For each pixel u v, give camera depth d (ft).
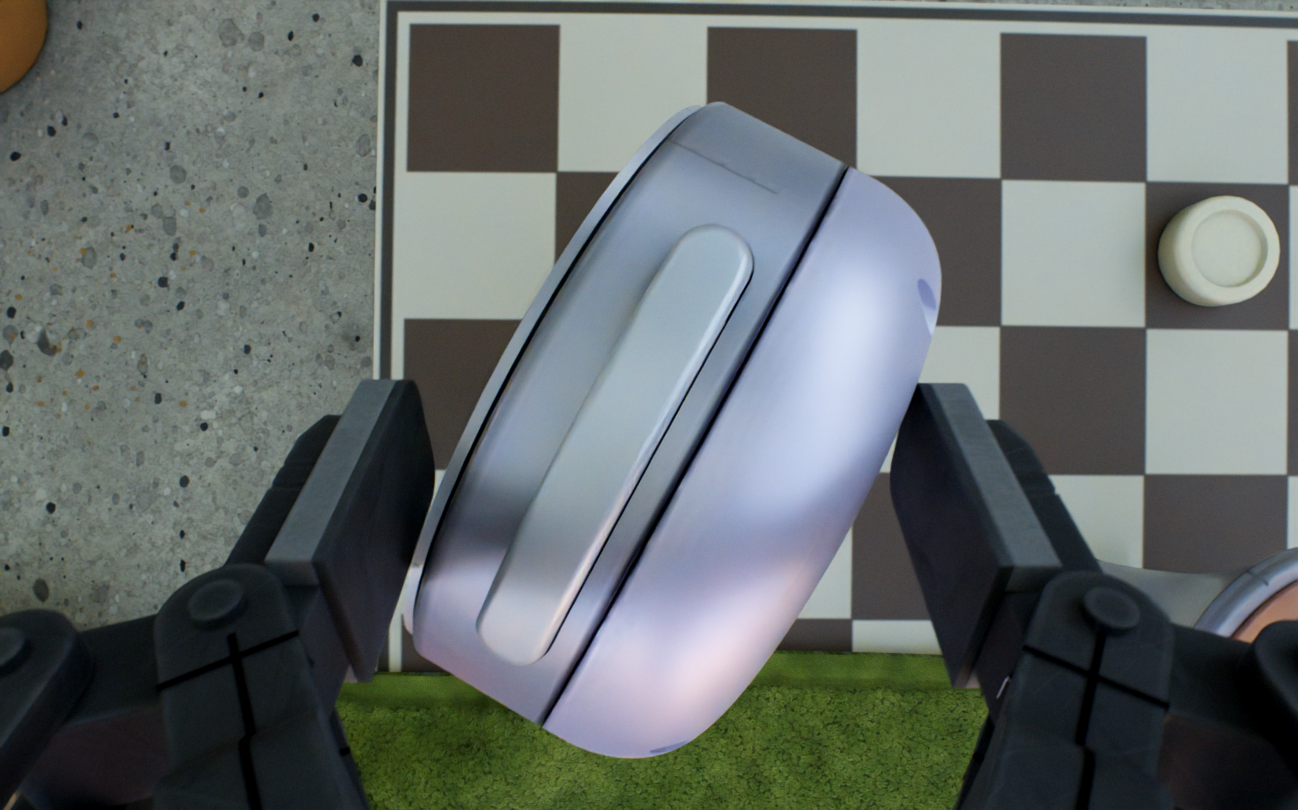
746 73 0.874
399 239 0.869
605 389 0.302
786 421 0.310
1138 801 0.187
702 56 0.874
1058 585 0.262
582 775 0.837
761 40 0.874
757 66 0.874
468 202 0.870
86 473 0.865
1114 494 0.875
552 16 0.872
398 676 0.853
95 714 0.240
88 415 0.866
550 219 0.871
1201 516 0.876
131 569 0.865
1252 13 0.880
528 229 0.871
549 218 0.871
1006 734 0.201
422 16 0.871
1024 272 0.876
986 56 0.877
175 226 0.868
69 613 0.864
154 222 0.868
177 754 0.213
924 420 0.355
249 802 0.186
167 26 0.869
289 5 0.871
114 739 0.246
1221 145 0.879
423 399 0.868
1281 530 0.877
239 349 0.868
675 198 0.340
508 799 0.818
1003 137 0.876
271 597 0.257
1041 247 0.876
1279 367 0.878
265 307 0.868
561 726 0.385
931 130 0.876
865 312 0.331
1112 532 0.875
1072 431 0.875
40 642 0.242
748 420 0.308
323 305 0.869
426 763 0.829
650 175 0.344
